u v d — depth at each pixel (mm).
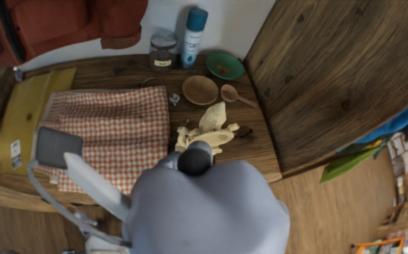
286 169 421
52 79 359
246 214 55
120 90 396
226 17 440
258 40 509
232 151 414
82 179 55
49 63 384
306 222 1121
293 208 1169
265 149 441
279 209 63
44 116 303
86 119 313
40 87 338
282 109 436
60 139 53
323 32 263
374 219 1263
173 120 415
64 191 254
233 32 498
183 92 426
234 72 542
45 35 147
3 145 206
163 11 385
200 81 475
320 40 278
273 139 480
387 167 1957
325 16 244
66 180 254
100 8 192
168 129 370
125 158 322
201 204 59
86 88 390
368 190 1491
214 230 51
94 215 804
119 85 423
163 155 329
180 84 474
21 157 231
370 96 185
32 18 105
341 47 230
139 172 314
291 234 1046
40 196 218
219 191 63
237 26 477
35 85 333
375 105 176
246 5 404
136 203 58
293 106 393
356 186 1461
